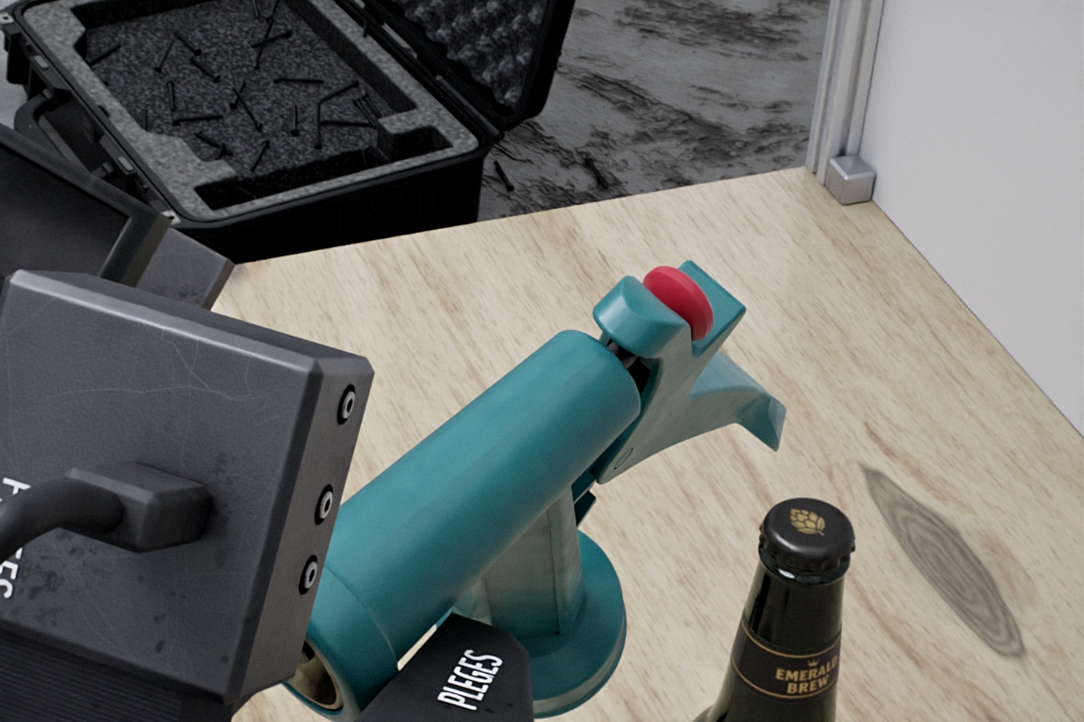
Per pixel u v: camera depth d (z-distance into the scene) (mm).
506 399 410
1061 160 1141
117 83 2734
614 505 1106
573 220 1279
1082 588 1082
